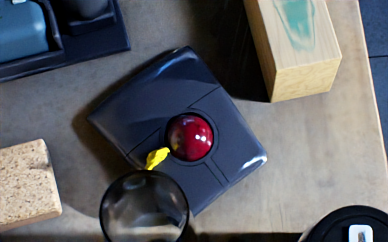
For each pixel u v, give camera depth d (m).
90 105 0.724
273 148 0.708
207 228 0.685
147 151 0.675
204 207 0.675
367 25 1.690
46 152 0.686
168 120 0.681
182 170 0.672
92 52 0.733
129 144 0.678
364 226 0.564
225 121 0.685
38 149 0.681
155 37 0.746
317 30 0.666
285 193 0.695
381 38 1.679
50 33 0.727
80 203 0.694
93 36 0.739
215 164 0.676
